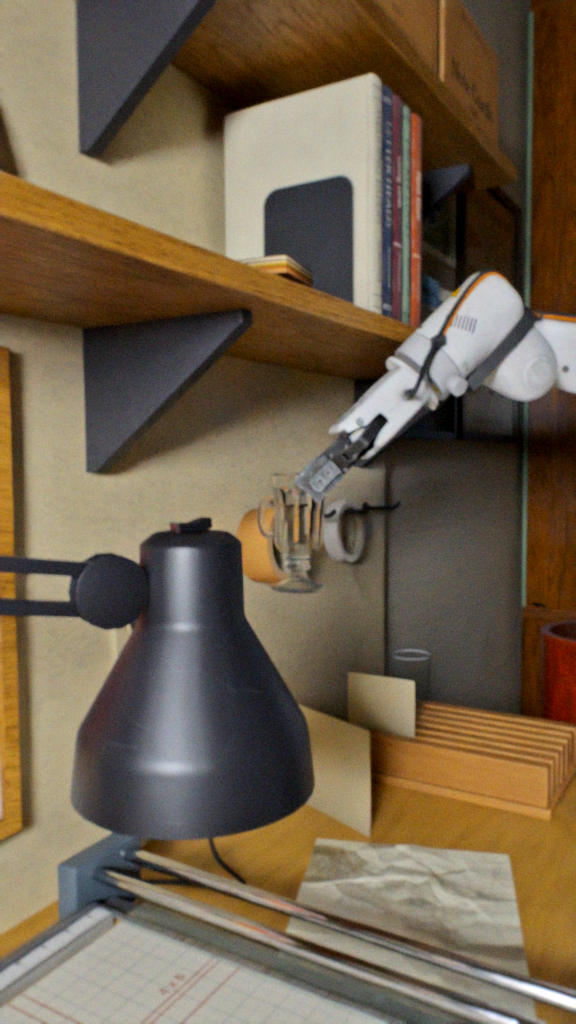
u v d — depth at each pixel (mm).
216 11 803
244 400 1059
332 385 1273
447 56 1065
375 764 1091
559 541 2312
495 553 2200
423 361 803
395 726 1098
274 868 857
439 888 813
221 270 609
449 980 670
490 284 837
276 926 750
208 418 992
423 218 1270
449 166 1231
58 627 789
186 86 937
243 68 919
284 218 929
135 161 866
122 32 755
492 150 1188
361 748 929
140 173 873
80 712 818
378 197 882
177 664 426
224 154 1006
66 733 802
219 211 1000
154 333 757
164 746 407
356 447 802
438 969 684
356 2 792
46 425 769
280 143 928
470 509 2001
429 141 1134
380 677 1106
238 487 1053
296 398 1177
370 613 1422
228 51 881
